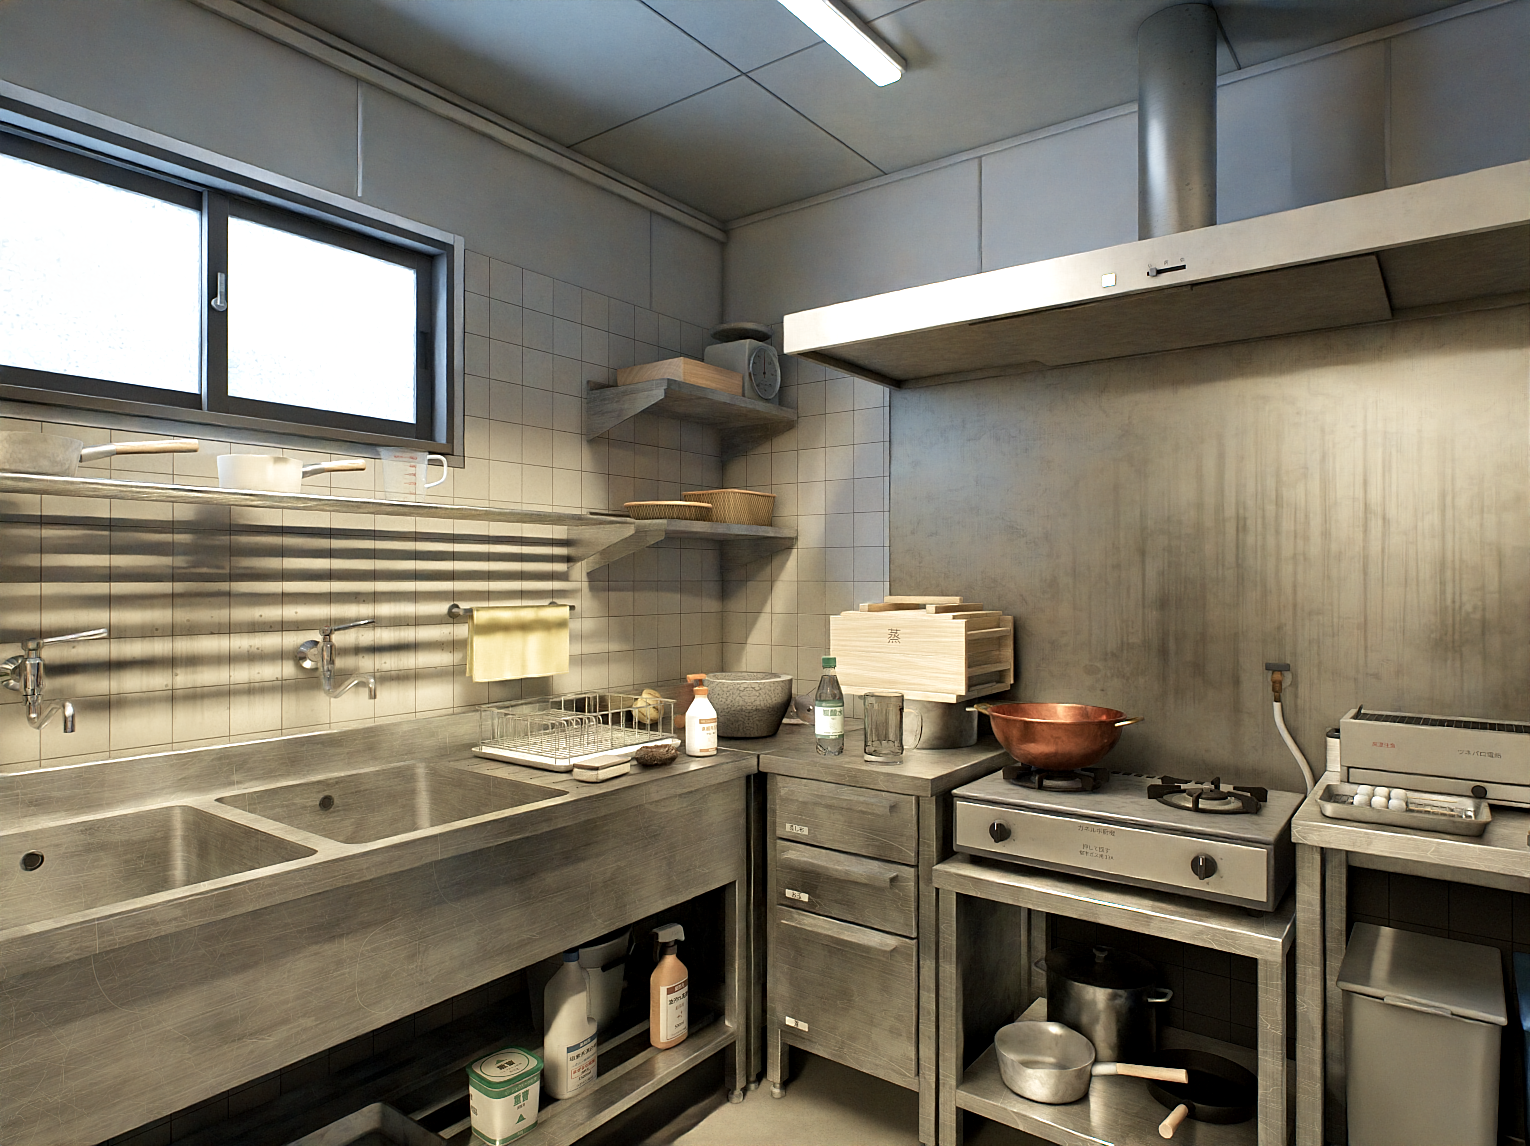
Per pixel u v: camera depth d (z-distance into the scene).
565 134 2.407
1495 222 1.398
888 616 2.222
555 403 2.453
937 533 2.553
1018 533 2.414
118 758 1.630
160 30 1.714
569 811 1.701
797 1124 2.051
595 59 2.060
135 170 1.754
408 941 1.458
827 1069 2.281
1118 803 1.805
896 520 2.630
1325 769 1.999
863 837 1.993
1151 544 2.215
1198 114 1.853
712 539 2.955
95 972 1.124
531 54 2.040
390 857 1.417
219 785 1.753
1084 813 1.753
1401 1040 1.546
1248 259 1.599
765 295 2.915
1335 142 1.994
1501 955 1.818
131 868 1.608
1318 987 1.570
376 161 2.055
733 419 2.824
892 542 2.637
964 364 2.400
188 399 1.825
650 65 2.083
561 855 1.706
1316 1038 1.572
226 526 1.800
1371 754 1.729
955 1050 1.884
